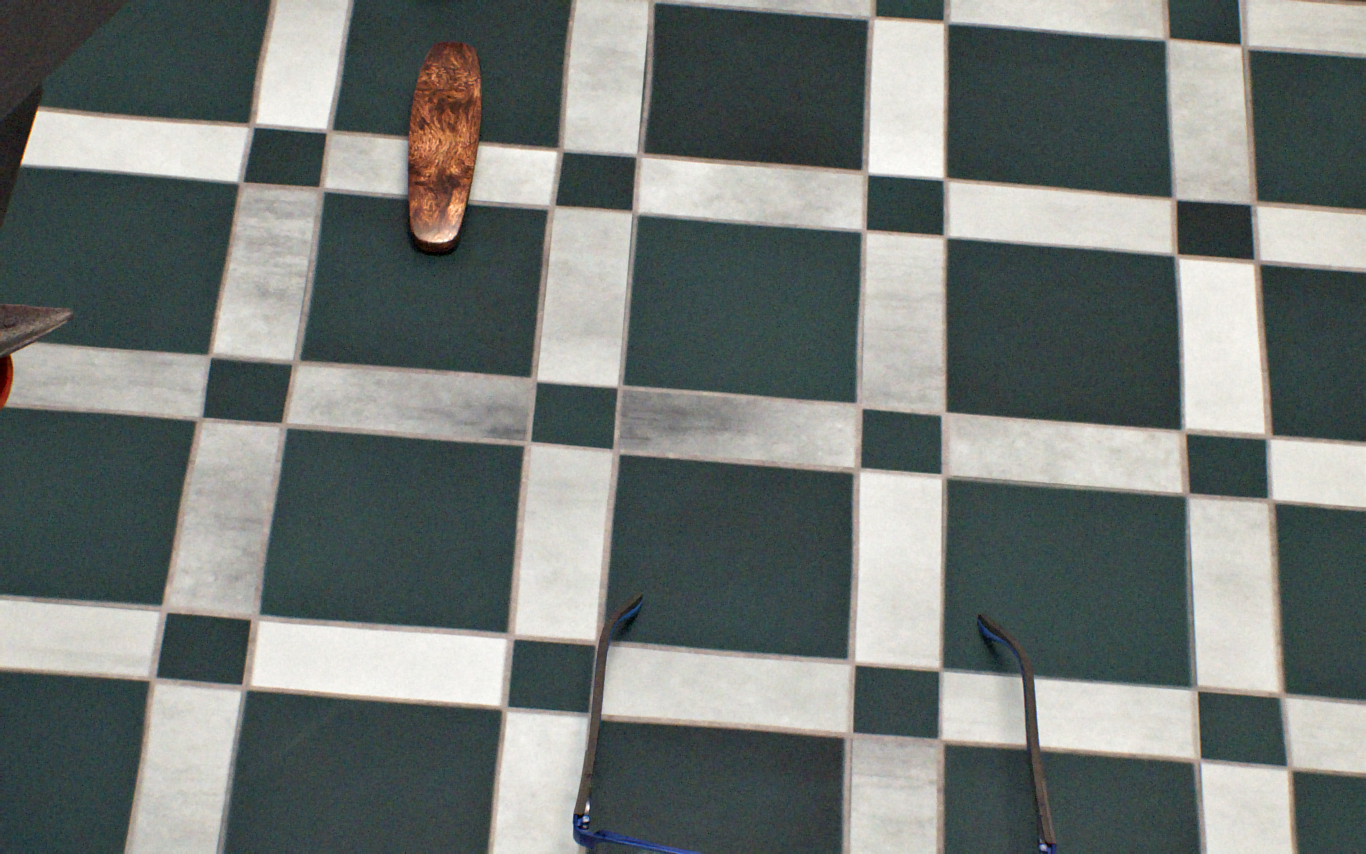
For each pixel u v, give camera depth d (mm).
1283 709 1231
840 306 1334
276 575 1243
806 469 1285
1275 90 1417
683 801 1194
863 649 1237
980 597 1253
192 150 1365
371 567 1247
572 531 1262
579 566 1252
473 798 1190
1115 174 1383
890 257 1350
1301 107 1411
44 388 1288
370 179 1360
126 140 1366
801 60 1412
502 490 1271
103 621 1226
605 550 1257
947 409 1306
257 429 1282
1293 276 1356
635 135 1382
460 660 1225
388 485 1270
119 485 1263
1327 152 1397
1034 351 1325
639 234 1350
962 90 1407
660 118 1389
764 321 1327
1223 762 1216
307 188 1356
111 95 1380
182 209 1346
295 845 1175
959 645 1240
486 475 1275
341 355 1306
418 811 1186
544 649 1229
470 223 1349
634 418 1295
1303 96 1415
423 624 1233
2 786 1183
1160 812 1202
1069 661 1238
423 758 1199
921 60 1416
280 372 1299
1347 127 1406
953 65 1415
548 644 1231
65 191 1348
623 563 1254
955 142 1389
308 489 1267
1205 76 1419
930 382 1313
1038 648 1241
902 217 1363
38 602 1230
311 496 1265
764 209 1362
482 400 1296
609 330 1320
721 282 1338
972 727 1219
